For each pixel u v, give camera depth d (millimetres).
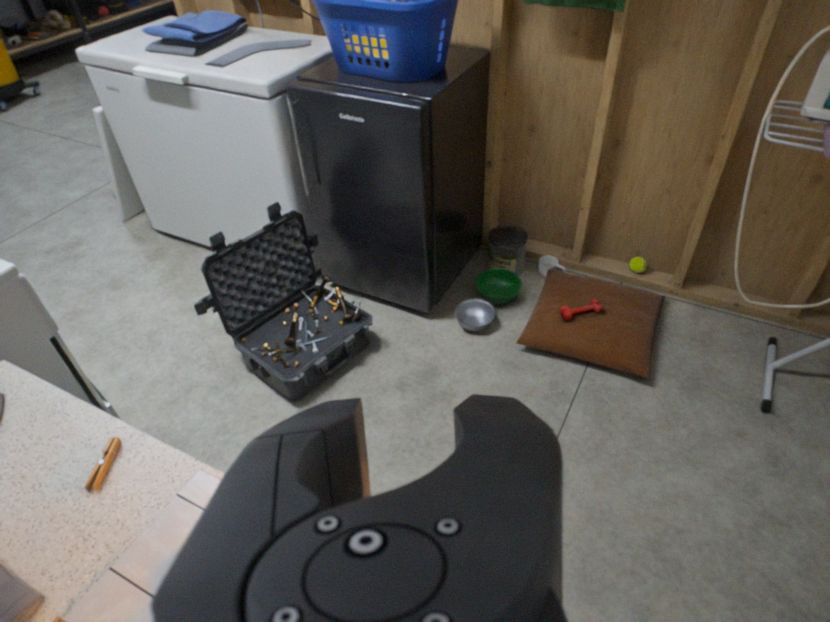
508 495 113
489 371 1998
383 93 1735
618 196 2207
